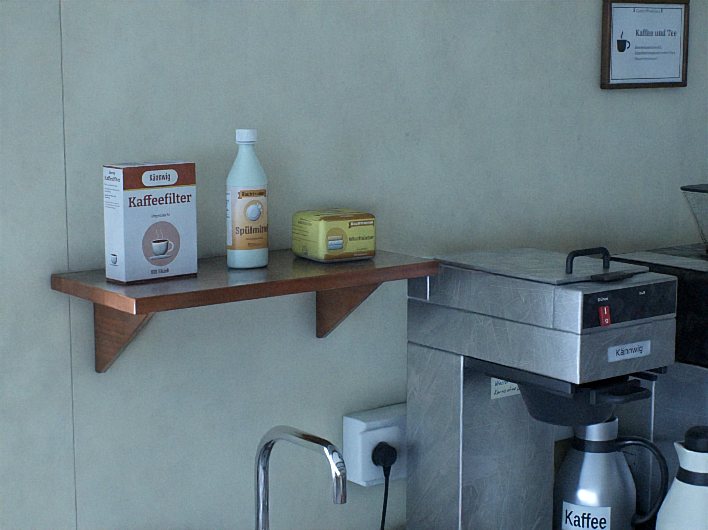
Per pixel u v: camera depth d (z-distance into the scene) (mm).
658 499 2426
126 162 2081
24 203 1991
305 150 2274
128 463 2146
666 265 2452
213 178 2175
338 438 2389
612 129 2706
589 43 2640
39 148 1994
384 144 2372
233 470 2266
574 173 2658
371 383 2419
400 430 2385
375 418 2363
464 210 2500
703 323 2385
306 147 2275
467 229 2510
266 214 2082
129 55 2062
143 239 1952
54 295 2036
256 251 2074
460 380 2225
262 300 2259
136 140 2086
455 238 2495
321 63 2273
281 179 2253
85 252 2058
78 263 2053
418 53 2392
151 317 1963
